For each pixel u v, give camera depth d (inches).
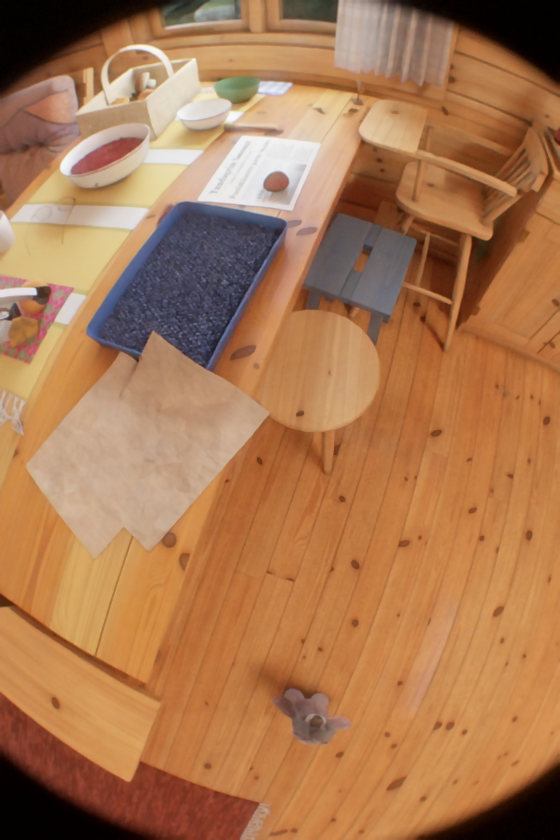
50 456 22.01
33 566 19.83
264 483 50.27
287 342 36.47
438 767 36.01
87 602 19.26
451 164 29.59
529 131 27.65
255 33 30.27
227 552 47.60
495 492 48.97
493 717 38.16
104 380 23.50
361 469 50.55
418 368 54.88
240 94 32.77
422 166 31.66
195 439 22.14
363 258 61.41
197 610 45.22
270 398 34.77
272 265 26.03
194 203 26.34
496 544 46.71
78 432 22.47
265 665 42.84
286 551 47.54
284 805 34.86
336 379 35.22
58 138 38.73
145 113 28.81
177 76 29.97
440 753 36.92
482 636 42.73
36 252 27.91
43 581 19.55
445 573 45.91
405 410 52.92
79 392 23.38
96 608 19.16
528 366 54.93
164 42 32.20
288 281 25.55
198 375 21.64
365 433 52.05
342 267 39.26
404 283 48.88
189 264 25.33
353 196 55.93
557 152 24.80
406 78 29.11
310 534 48.13
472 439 51.42
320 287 38.43
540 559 45.55
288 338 36.60
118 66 35.91
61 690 26.82
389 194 52.86
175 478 21.50
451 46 24.36
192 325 23.81
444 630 43.43
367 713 40.13
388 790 35.17
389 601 45.12
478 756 35.91
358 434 52.04
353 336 36.57
